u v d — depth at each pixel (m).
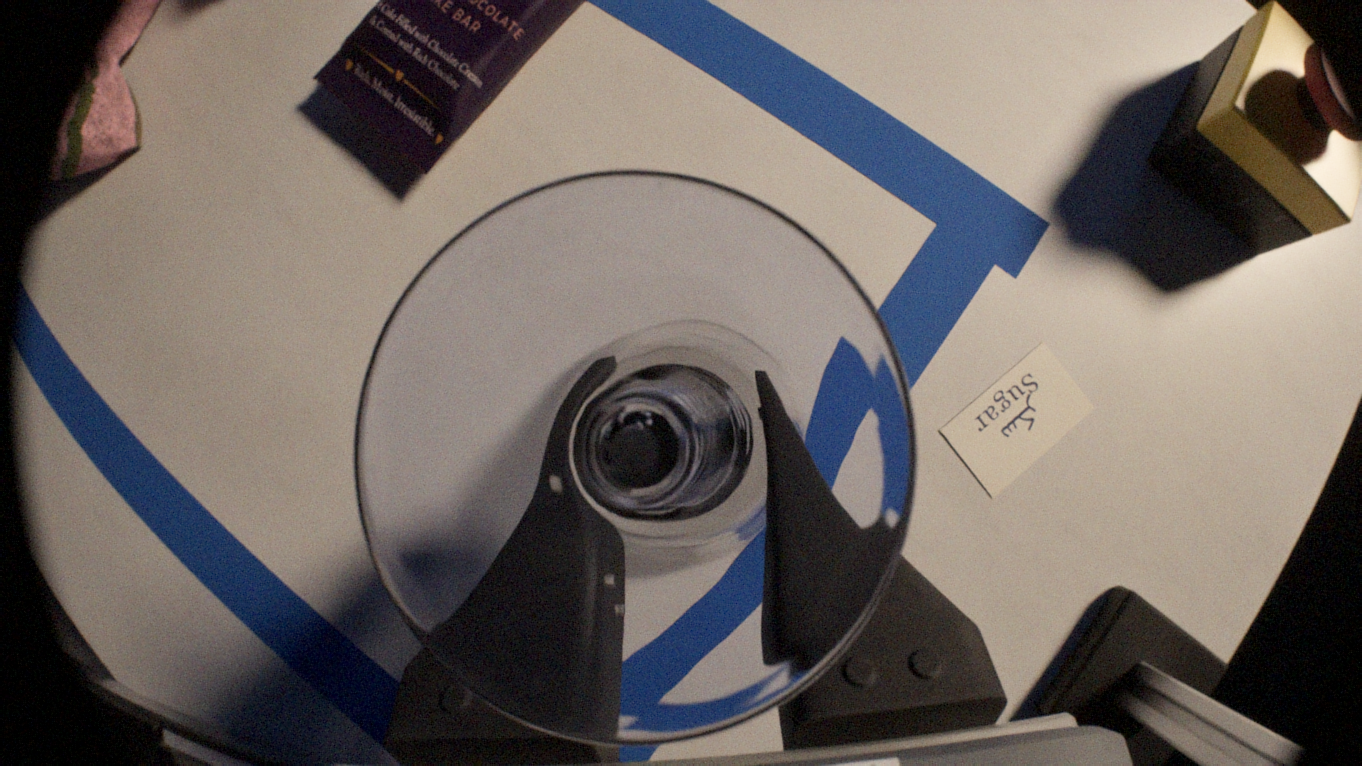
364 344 0.248
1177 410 0.234
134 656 0.242
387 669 0.238
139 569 0.245
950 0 0.250
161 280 0.254
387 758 0.235
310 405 0.247
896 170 0.245
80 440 0.250
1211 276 0.237
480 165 0.251
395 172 0.253
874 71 0.248
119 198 0.258
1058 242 0.241
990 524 0.234
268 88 0.258
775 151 0.247
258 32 0.261
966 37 0.248
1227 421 0.233
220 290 0.252
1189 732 0.175
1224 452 0.232
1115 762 0.072
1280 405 0.232
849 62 0.249
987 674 0.085
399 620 0.239
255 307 0.251
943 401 0.238
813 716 0.083
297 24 0.260
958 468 0.236
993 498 0.235
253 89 0.259
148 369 0.251
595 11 0.255
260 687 0.239
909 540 0.235
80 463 0.249
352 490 0.244
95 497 0.248
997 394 0.237
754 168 0.247
